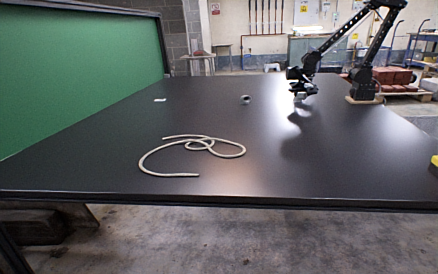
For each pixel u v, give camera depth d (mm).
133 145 991
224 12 6544
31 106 1031
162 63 2349
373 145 908
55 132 1150
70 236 1496
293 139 983
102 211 1695
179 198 688
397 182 694
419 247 1326
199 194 679
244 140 993
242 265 1268
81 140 1058
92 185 740
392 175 727
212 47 6900
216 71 7075
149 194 691
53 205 1407
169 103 1543
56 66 1154
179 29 4180
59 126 1172
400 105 3568
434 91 3641
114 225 1567
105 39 1508
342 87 1750
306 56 1288
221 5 6473
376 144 915
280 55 6955
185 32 4196
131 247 1402
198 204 706
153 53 2158
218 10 6527
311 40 6204
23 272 947
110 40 1557
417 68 6255
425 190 657
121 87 1678
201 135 1036
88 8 1292
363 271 1211
